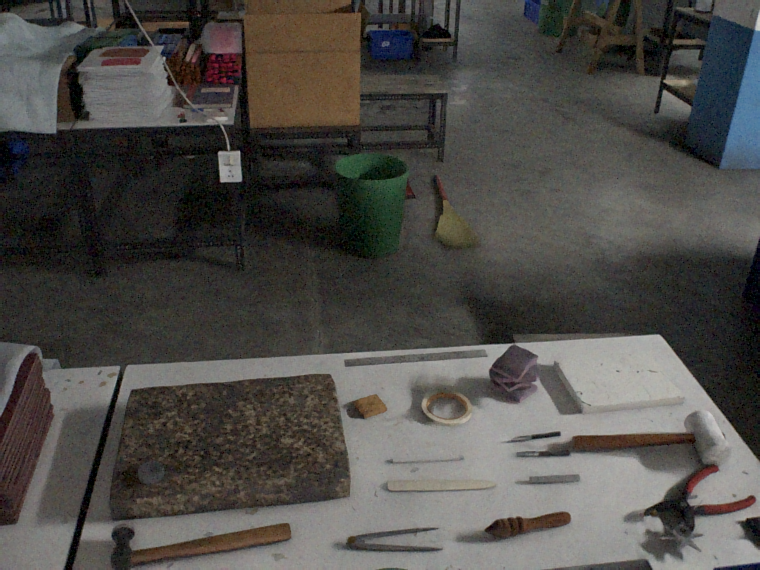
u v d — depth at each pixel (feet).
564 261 11.763
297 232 12.462
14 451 3.926
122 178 12.975
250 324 10.036
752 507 4.069
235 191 10.635
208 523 3.915
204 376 5.010
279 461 4.123
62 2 30.990
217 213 13.050
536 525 3.881
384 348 9.616
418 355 5.263
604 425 4.654
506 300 10.703
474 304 10.592
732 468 4.334
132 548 3.758
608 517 4.000
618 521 3.976
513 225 12.862
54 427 4.532
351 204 11.239
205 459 4.123
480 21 28.600
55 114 9.774
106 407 4.708
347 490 4.067
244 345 9.610
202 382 4.953
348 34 12.399
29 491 4.071
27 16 28.323
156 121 10.154
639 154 16.095
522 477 4.253
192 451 4.175
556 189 14.288
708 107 15.721
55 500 4.021
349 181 11.005
